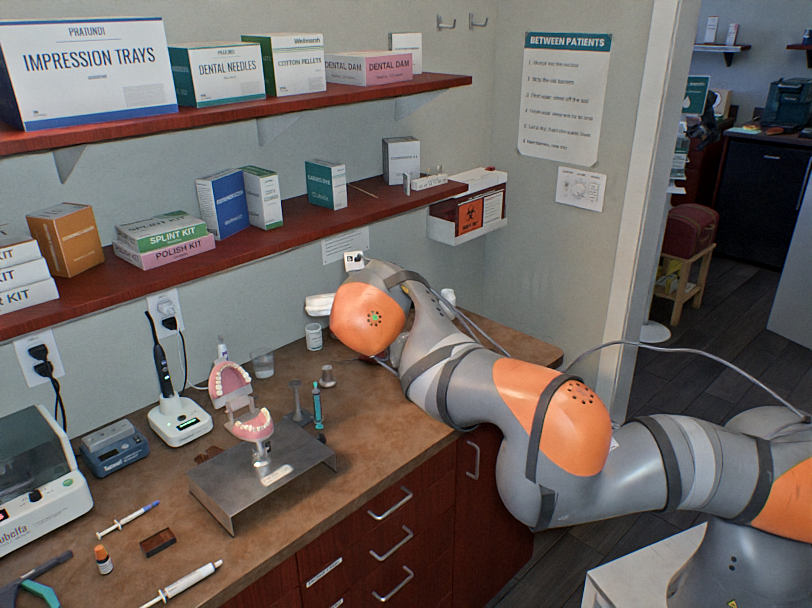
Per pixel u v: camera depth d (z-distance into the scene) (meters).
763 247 4.198
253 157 1.417
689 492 0.835
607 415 0.799
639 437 0.862
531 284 2.098
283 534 1.070
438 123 1.821
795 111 4.053
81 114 0.950
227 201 1.252
